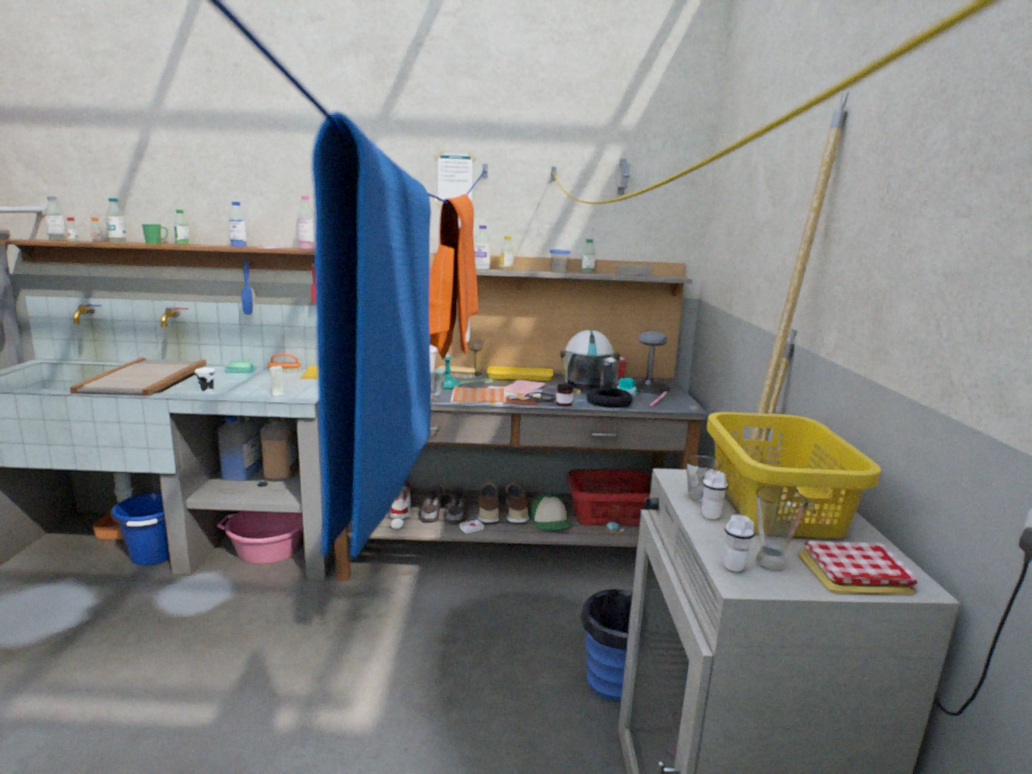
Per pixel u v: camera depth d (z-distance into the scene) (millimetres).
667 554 1520
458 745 1908
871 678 1188
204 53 2647
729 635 1159
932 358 1294
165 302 2921
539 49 2653
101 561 2787
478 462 3154
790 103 2013
